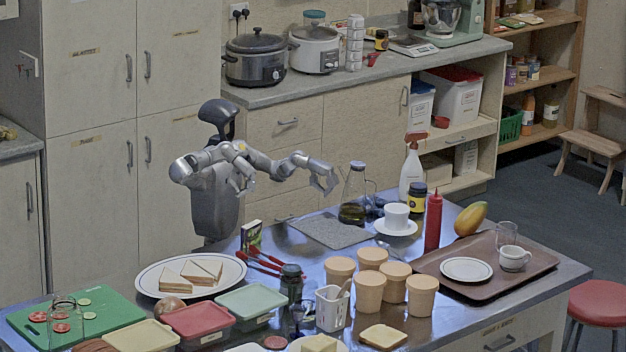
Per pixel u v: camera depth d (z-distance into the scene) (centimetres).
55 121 481.6
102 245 517.8
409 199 428.1
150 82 506.8
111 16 482.9
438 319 360.5
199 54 519.1
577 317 427.5
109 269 524.5
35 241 498.7
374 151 602.2
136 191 520.7
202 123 532.7
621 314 423.9
